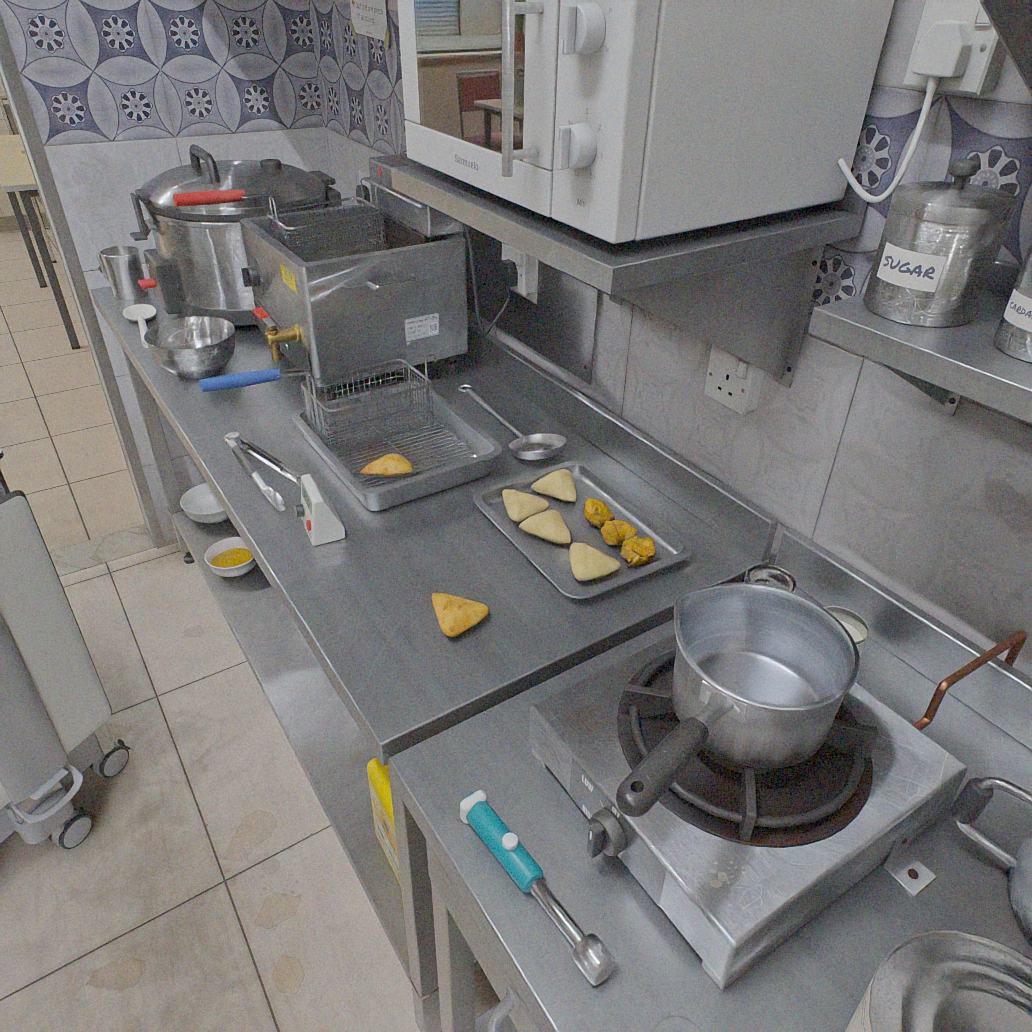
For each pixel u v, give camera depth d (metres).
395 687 0.985
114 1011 1.502
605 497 1.334
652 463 1.350
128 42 1.949
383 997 1.522
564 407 1.526
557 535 1.206
